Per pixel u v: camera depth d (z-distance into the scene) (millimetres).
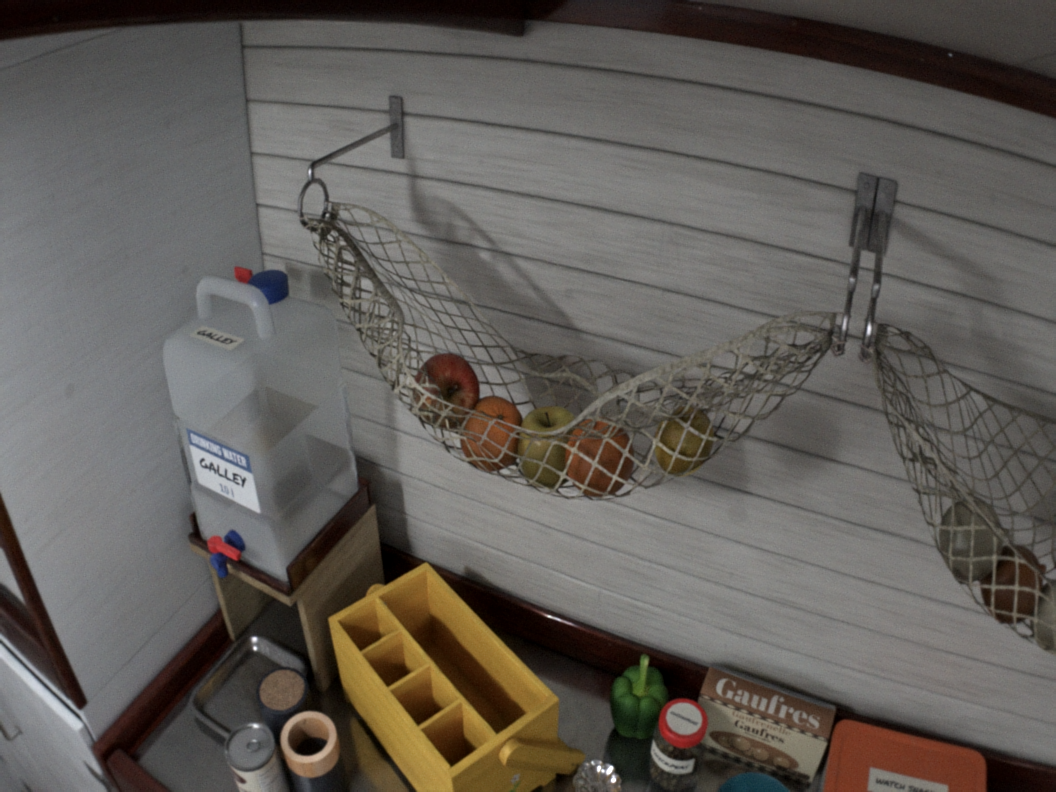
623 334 977
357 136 1028
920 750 946
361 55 973
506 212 978
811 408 904
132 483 1023
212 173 1058
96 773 1028
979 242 736
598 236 936
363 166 1045
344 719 1131
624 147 877
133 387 997
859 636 1004
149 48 893
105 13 372
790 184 809
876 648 999
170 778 1009
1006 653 908
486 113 933
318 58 1003
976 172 710
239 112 1080
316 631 1120
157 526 1084
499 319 1050
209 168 1051
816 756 1008
